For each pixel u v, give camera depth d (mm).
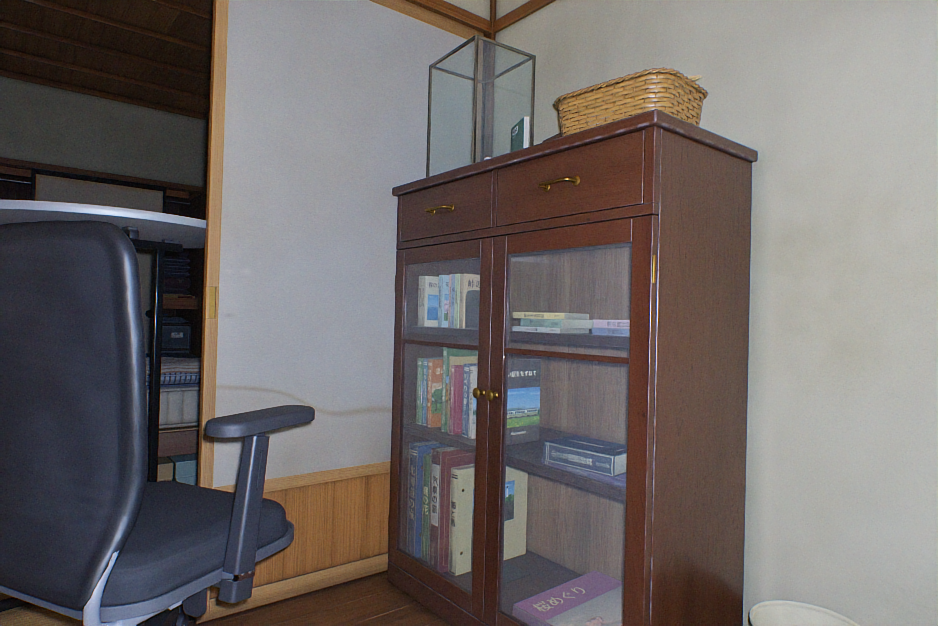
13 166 4501
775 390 1376
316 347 1797
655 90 1266
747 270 1388
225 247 1629
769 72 1408
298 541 1775
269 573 1721
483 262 1553
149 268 5038
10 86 4434
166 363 2656
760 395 1403
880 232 1220
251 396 1676
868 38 1247
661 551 1176
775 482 1370
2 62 4257
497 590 1475
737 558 1368
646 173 1167
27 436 990
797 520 1330
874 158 1232
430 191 1755
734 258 1350
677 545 1211
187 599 1117
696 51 1559
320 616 1647
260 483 1118
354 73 1871
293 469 1754
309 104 1778
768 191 1402
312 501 1802
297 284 1759
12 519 981
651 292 1152
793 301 1351
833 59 1299
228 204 1633
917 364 1164
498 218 1511
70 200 4684
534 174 1413
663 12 1641
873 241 1229
